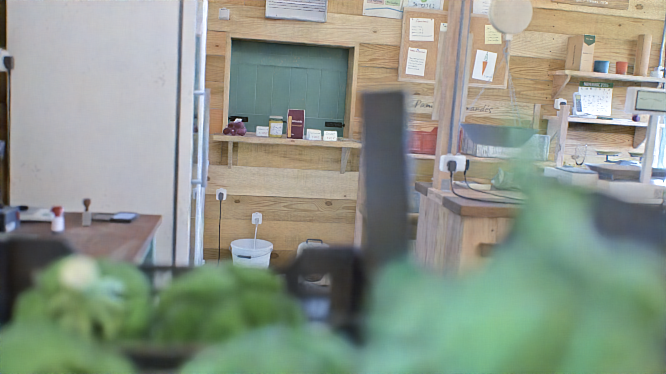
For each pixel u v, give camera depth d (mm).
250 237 4244
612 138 4517
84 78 2191
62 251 825
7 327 828
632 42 4421
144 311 767
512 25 2323
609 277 247
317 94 4390
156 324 675
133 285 786
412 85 4237
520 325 225
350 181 4283
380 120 718
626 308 246
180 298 658
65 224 1971
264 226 4246
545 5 4283
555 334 227
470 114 4302
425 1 4155
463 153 4227
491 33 4237
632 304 245
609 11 4357
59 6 2141
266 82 4325
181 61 2241
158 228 2115
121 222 2046
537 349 222
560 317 231
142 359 575
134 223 2052
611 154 4281
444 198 2451
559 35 4331
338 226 4322
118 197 2275
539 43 4319
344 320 591
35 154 2208
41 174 2222
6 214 1771
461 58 2547
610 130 4505
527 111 294
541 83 4370
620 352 223
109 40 2183
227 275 668
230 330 630
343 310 897
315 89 4382
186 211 2319
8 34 2131
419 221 2855
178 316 636
